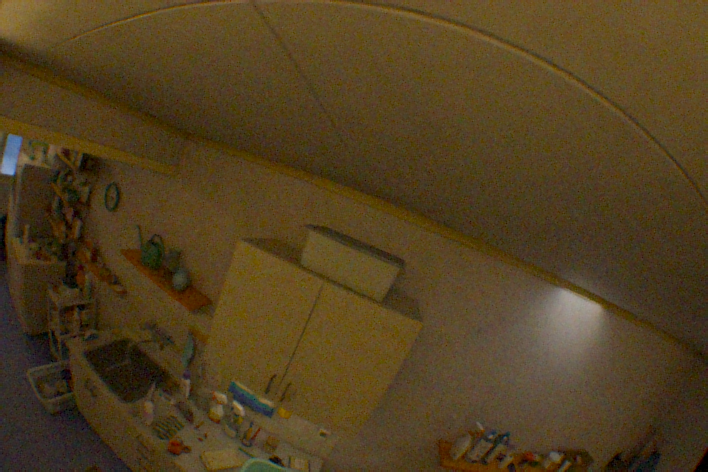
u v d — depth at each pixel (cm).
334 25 16.2
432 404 114.9
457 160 33.2
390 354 91.5
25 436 57.5
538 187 27.0
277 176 142.1
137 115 116.8
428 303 119.9
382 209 126.5
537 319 104.3
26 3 11.3
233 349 107.7
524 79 12.6
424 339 119.1
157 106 85.5
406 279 123.2
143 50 30.0
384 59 18.4
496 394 106.2
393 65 18.8
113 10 17.9
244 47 23.8
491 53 12.2
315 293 99.8
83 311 172.7
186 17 19.2
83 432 107.4
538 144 18.6
